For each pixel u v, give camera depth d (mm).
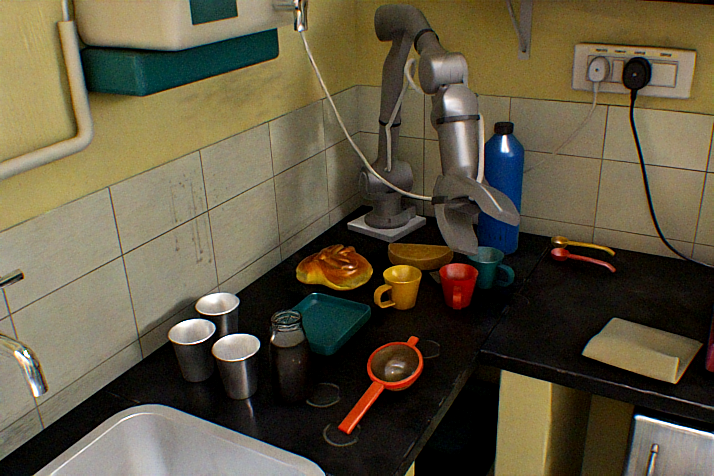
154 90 911
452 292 1232
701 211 1343
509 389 1155
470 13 1428
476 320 1210
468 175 1086
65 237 959
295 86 1401
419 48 1209
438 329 1187
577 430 1502
